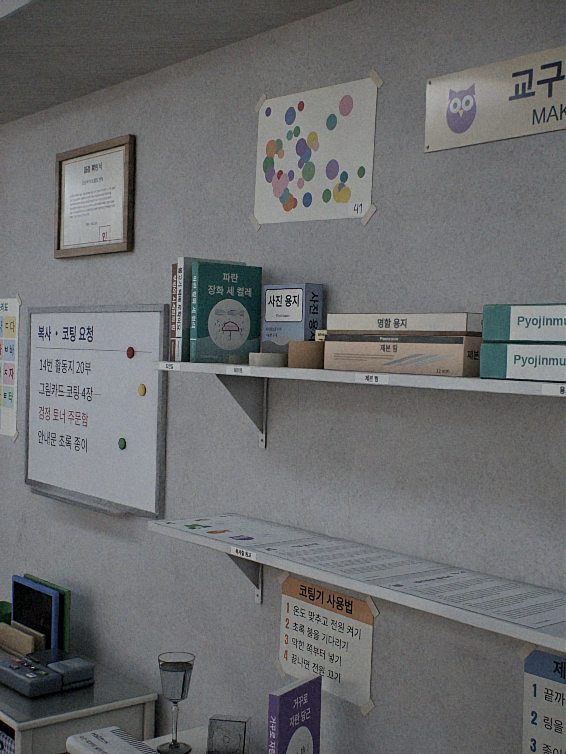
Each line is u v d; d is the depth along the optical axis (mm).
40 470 2970
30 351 3022
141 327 2543
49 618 2670
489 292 1714
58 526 2908
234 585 2262
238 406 2253
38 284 3010
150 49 2360
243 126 2241
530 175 1650
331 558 1800
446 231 1787
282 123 2135
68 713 2309
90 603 2764
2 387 3198
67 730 2329
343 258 1991
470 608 1477
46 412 2942
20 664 2485
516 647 1669
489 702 1711
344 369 1714
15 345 3126
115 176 2642
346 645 1980
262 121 2187
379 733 1912
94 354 2726
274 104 2155
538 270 1637
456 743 1767
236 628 2256
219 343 2079
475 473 1736
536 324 1372
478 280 1732
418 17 1840
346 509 1983
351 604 1969
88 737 2005
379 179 1915
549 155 1621
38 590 2716
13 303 3138
